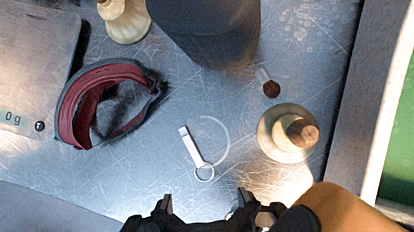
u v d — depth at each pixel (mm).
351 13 339
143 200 389
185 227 176
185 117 381
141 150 394
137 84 401
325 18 346
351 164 239
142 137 395
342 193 70
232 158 363
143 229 210
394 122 256
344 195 69
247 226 200
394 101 203
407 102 253
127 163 398
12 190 1410
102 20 421
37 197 1374
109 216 399
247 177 357
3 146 451
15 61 433
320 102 342
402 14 211
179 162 379
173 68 390
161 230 198
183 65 386
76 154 418
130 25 382
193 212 371
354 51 315
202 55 305
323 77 342
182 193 376
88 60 423
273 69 357
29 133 419
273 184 349
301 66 349
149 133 392
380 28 247
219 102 371
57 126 351
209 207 366
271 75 357
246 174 357
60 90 411
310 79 346
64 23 416
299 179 342
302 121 208
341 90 337
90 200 408
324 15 346
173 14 231
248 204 219
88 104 412
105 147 407
